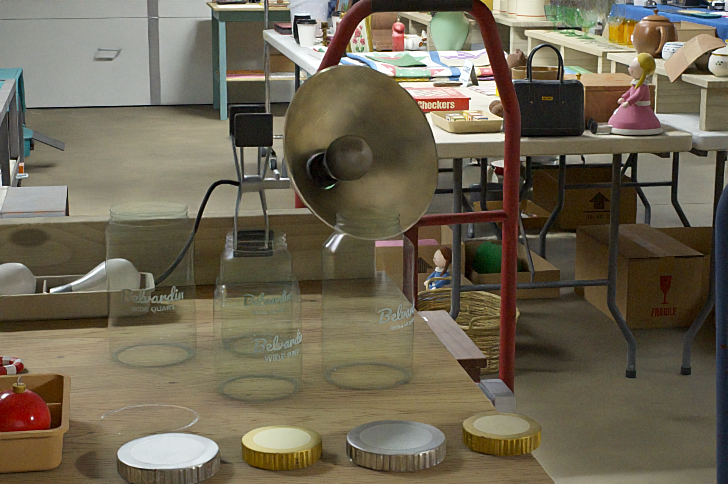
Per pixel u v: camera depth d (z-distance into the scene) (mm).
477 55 5513
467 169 7002
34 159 7916
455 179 4013
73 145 8386
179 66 9997
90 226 1820
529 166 6005
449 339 2671
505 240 2294
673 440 3738
